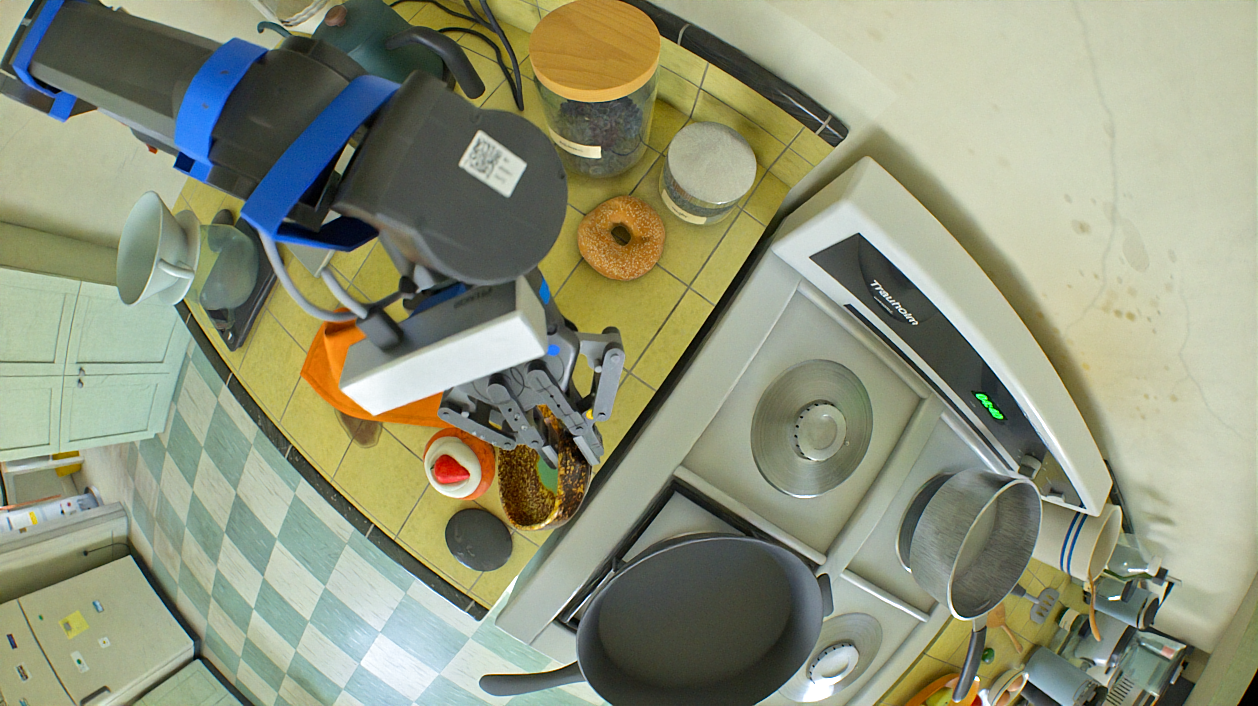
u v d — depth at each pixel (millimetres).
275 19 966
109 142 643
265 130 109
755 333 430
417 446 426
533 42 276
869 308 378
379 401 161
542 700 1280
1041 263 242
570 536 421
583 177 439
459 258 126
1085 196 157
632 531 430
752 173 363
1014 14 112
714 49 311
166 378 1225
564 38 276
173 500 1298
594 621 374
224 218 426
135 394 1046
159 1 502
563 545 421
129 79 72
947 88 199
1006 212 240
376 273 434
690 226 437
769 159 419
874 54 222
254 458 1316
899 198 272
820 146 343
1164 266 113
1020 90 150
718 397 428
